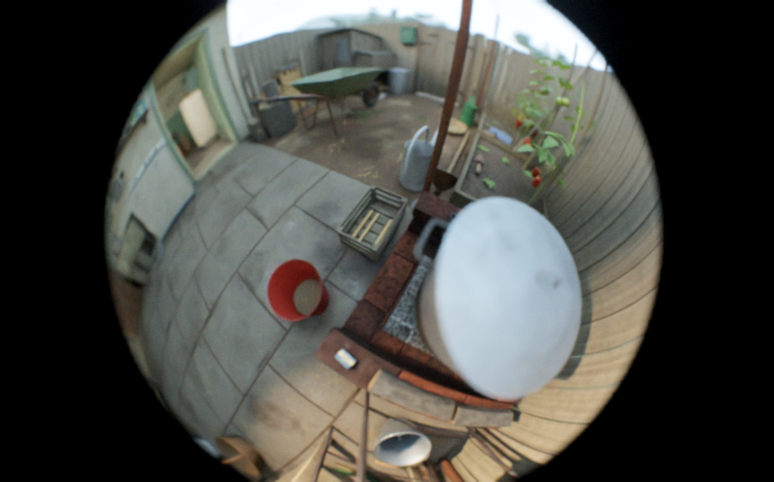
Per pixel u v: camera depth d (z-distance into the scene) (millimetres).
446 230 717
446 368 548
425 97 2369
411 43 1622
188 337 467
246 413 335
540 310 192
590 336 188
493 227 290
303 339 635
